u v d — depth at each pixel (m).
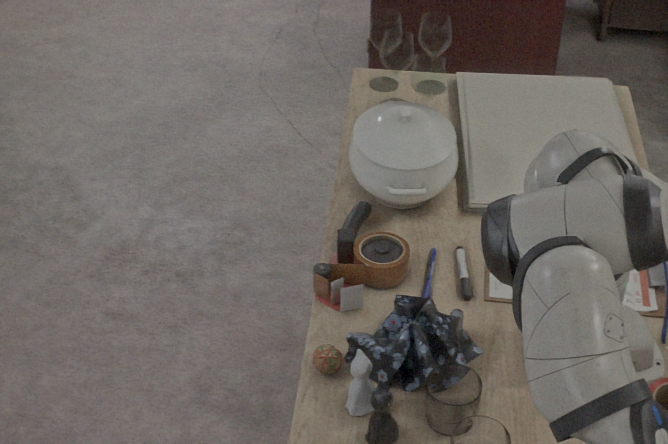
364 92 2.278
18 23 4.206
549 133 2.113
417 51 3.631
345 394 1.575
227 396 2.608
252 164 3.416
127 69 3.905
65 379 2.642
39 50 4.023
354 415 1.539
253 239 3.107
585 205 1.075
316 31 4.161
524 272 1.044
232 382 2.647
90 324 2.806
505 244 1.094
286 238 3.113
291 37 4.118
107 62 3.947
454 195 1.981
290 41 4.091
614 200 1.067
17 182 3.322
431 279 1.780
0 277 2.952
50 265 2.998
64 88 3.792
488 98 2.218
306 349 1.650
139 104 3.706
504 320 1.709
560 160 1.157
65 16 4.255
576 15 4.319
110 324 2.808
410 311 1.668
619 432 0.970
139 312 2.848
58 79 3.844
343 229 1.800
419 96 2.268
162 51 4.018
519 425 1.529
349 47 4.058
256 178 3.354
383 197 1.887
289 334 2.789
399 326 1.685
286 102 3.726
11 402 2.574
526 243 1.086
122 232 3.125
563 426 1.001
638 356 1.575
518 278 1.052
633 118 2.212
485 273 1.798
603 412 0.976
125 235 3.114
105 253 3.046
